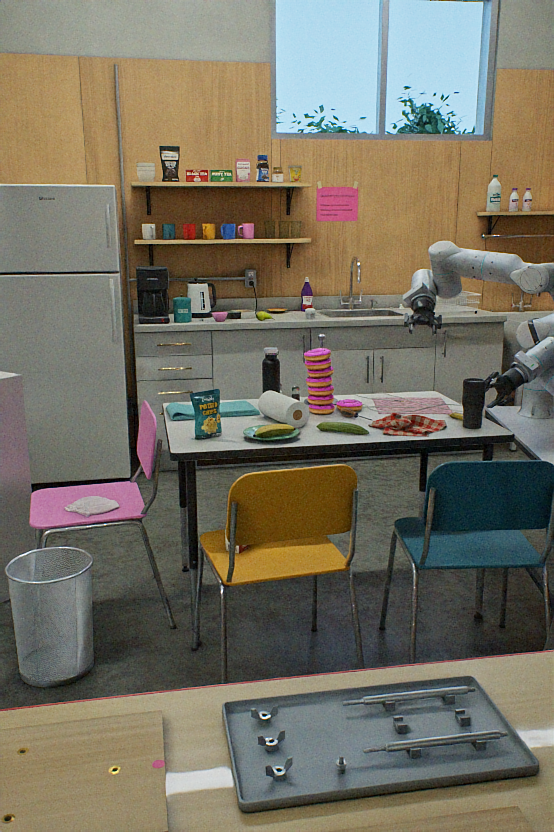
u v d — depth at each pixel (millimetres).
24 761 882
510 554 2437
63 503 2908
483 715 970
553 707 993
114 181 4817
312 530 2262
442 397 3324
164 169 4744
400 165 5106
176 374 4564
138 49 4679
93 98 4687
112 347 4295
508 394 2976
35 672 2600
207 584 3239
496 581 3256
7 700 2464
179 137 4824
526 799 837
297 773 869
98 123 4724
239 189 4961
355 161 5048
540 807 826
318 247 5138
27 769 869
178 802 833
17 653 2580
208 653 2718
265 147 4928
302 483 2191
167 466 4755
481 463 2228
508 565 2365
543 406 3335
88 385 4322
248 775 867
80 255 4151
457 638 2810
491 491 2266
